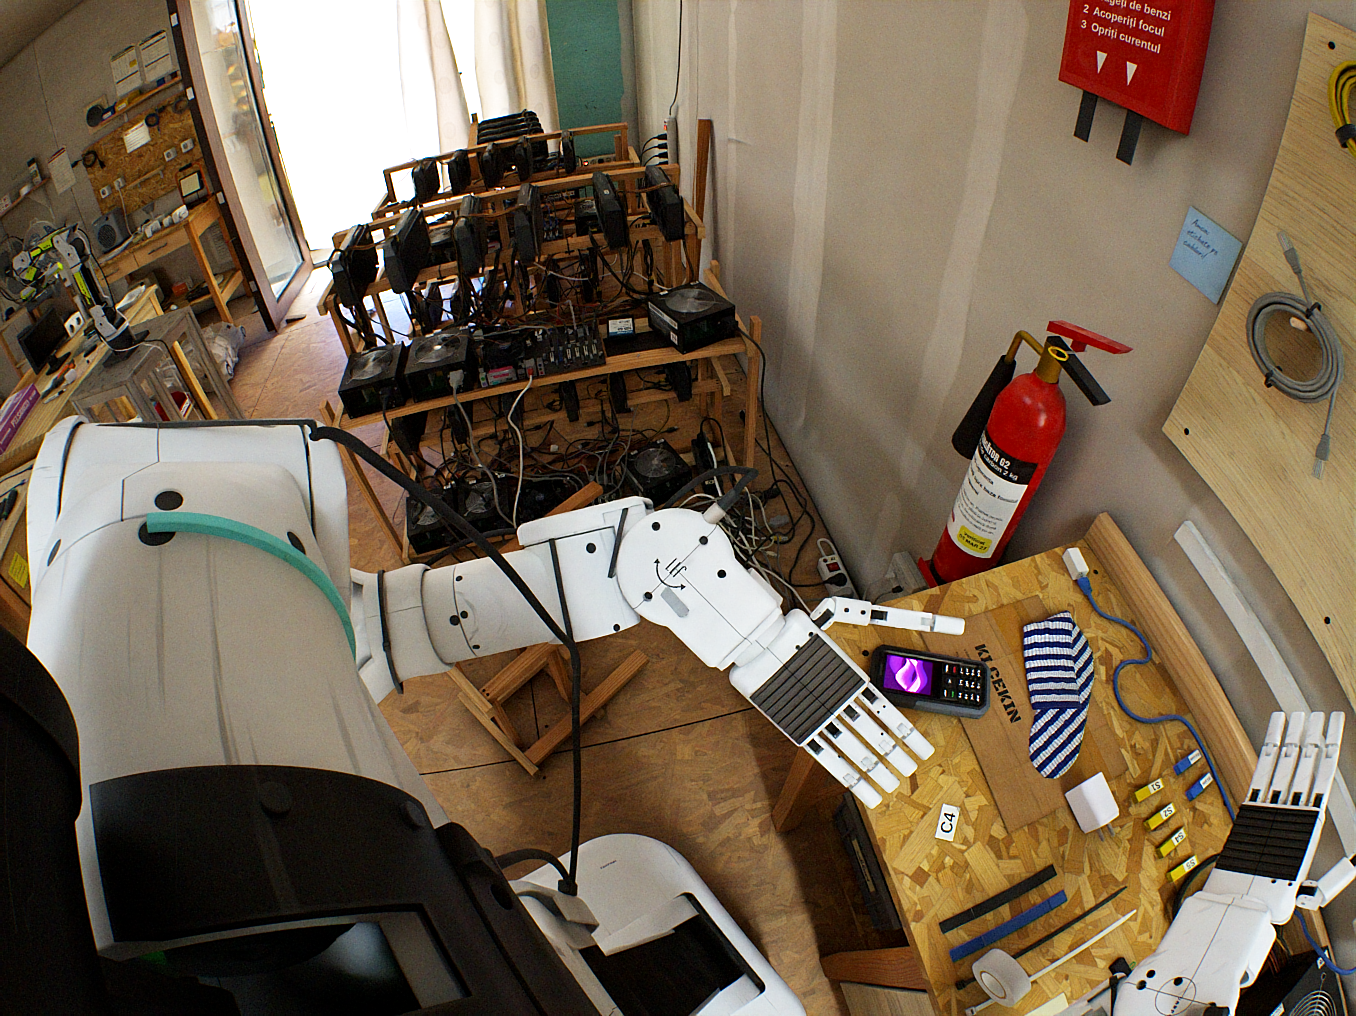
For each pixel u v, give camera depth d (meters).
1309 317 0.304
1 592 0.808
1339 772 0.315
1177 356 0.511
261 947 0.128
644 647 1.513
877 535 1.421
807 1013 0.924
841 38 0.953
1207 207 0.405
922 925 0.425
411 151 2.475
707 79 1.797
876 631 0.628
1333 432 0.320
